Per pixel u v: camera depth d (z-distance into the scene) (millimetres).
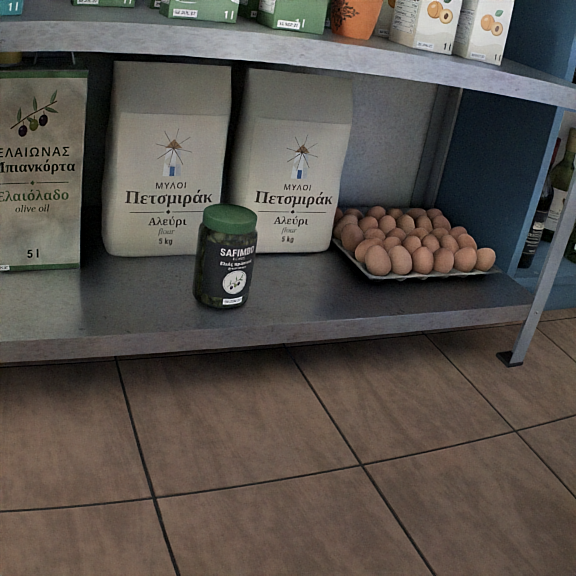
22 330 781
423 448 922
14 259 899
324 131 1035
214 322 881
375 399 1015
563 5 1046
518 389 1102
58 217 896
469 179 1364
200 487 784
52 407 863
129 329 830
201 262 891
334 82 1044
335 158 1065
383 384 1056
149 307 887
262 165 1022
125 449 820
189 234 1030
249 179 1033
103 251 1015
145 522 715
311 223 1105
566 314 1416
